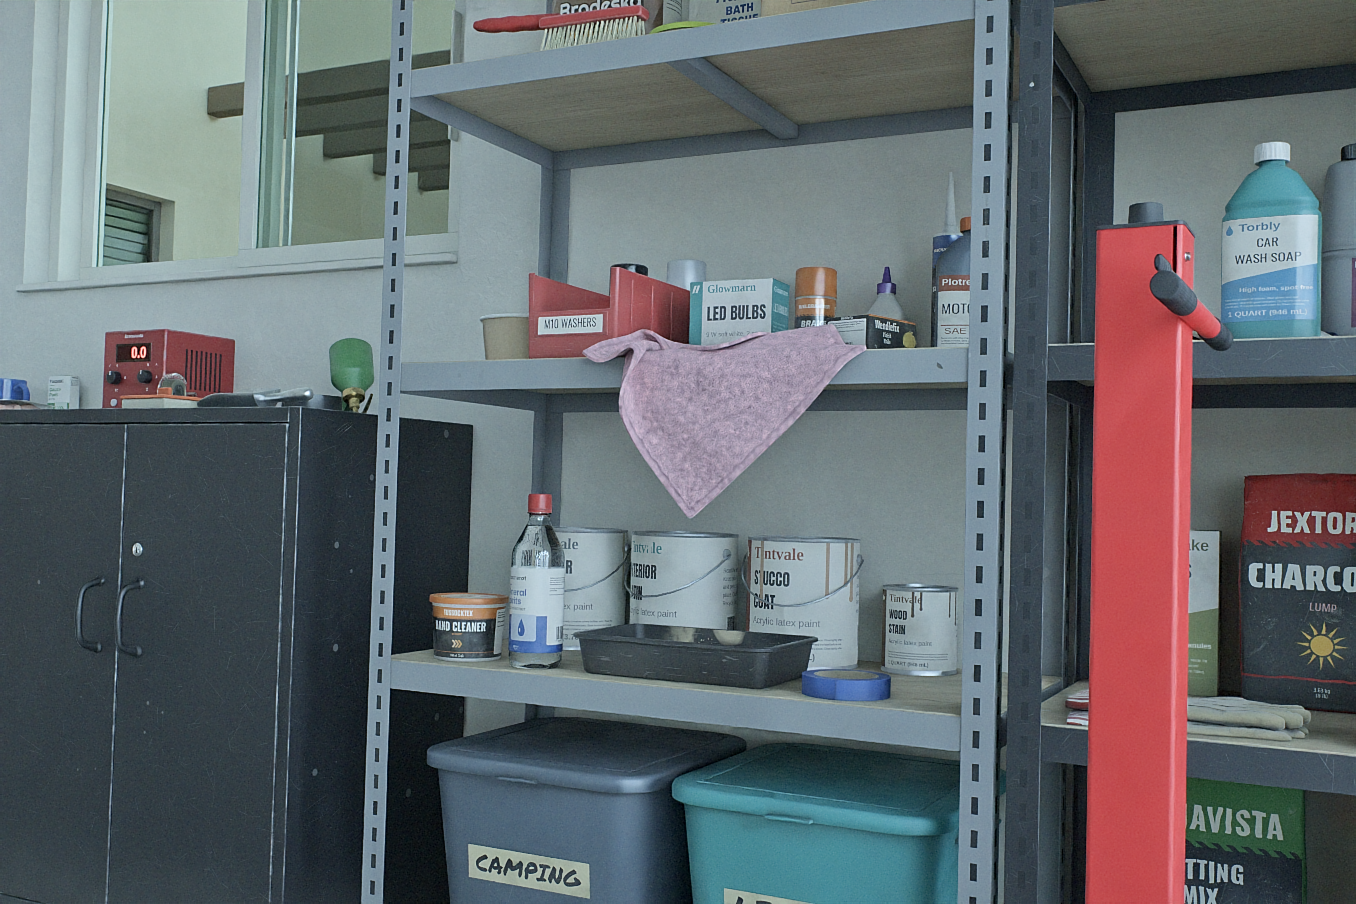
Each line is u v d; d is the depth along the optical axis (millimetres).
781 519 2154
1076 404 1869
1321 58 1779
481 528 2418
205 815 2083
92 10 3122
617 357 1782
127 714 2169
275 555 2040
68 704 2233
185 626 2119
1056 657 1943
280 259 2758
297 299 2640
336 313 2593
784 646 1744
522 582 1863
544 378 1830
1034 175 1535
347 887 2134
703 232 2239
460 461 2395
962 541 2019
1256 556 1699
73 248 3089
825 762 1927
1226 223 1474
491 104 2092
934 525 2039
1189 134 1896
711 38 1735
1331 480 1669
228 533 2086
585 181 2348
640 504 2272
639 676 1794
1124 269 1059
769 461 2167
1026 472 1525
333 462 2096
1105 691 1053
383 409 1951
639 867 1823
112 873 2170
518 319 1966
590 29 1862
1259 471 1836
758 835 1704
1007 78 1562
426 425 2306
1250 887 1687
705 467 1707
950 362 1574
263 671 2041
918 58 1823
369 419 2172
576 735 2090
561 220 2360
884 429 2082
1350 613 1645
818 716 1630
